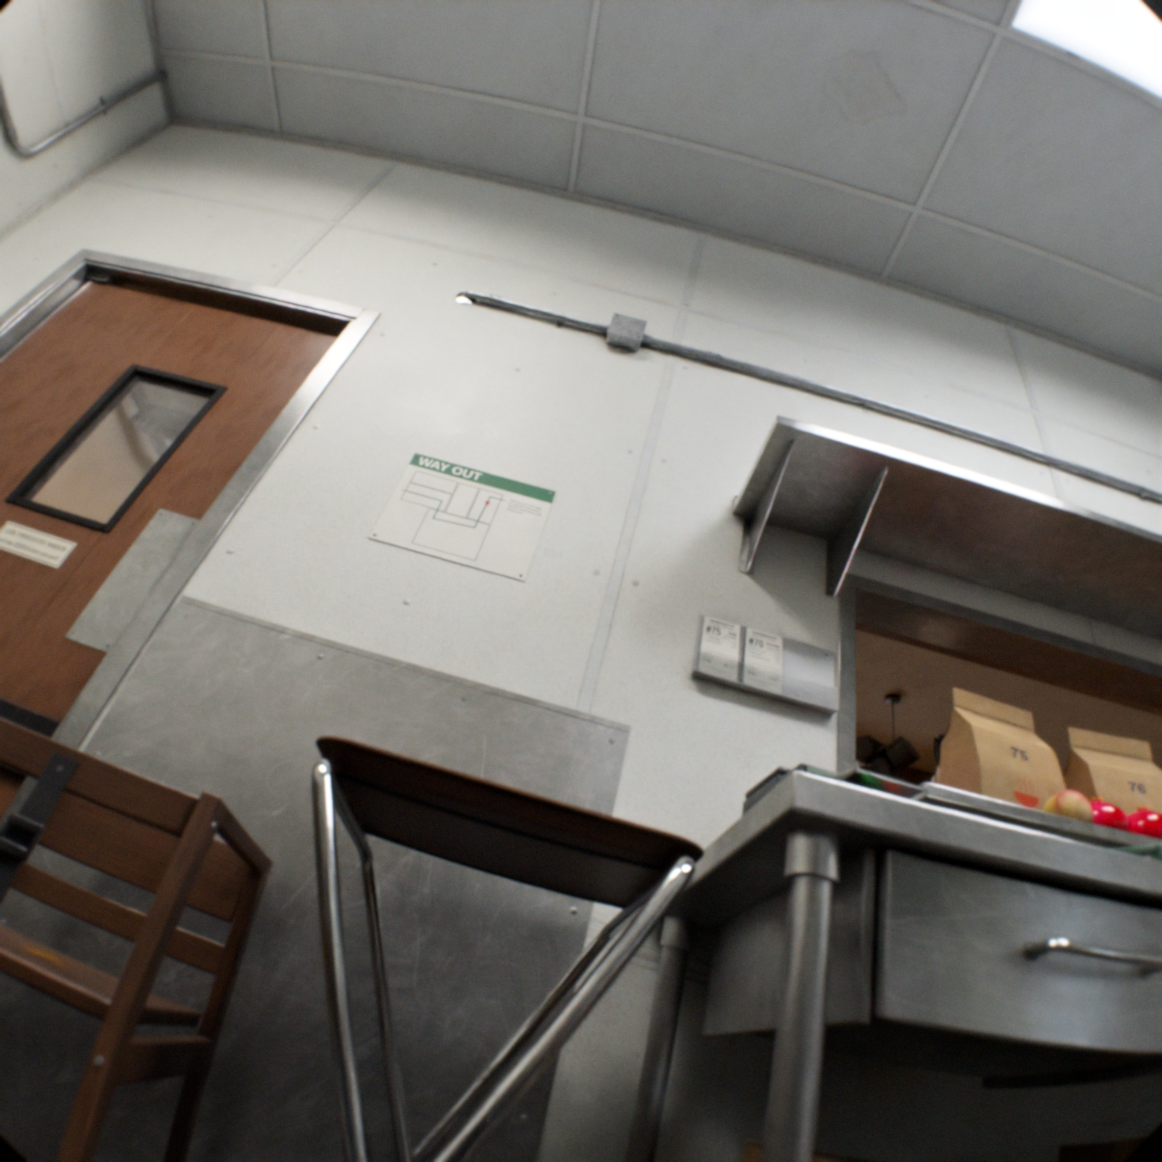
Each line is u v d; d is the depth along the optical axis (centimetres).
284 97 243.9
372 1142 88.3
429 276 210.4
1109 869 61.9
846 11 185.2
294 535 147.3
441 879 111.1
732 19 195.0
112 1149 80.9
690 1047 101.3
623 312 212.4
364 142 252.8
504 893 111.2
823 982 56.5
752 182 233.3
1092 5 159.8
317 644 132.7
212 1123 86.1
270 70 235.6
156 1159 81.7
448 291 206.9
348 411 171.3
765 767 130.6
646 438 180.0
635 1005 104.1
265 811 113.3
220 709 122.4
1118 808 112.2
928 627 164.2
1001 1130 96.9
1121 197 201.3
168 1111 85.9
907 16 181.5
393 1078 84.7
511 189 251.1
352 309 194.5
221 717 121.6
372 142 252.2
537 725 129.1
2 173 191.2
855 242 240.4
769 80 206.3
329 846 64.0
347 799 79.8
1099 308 232.3
